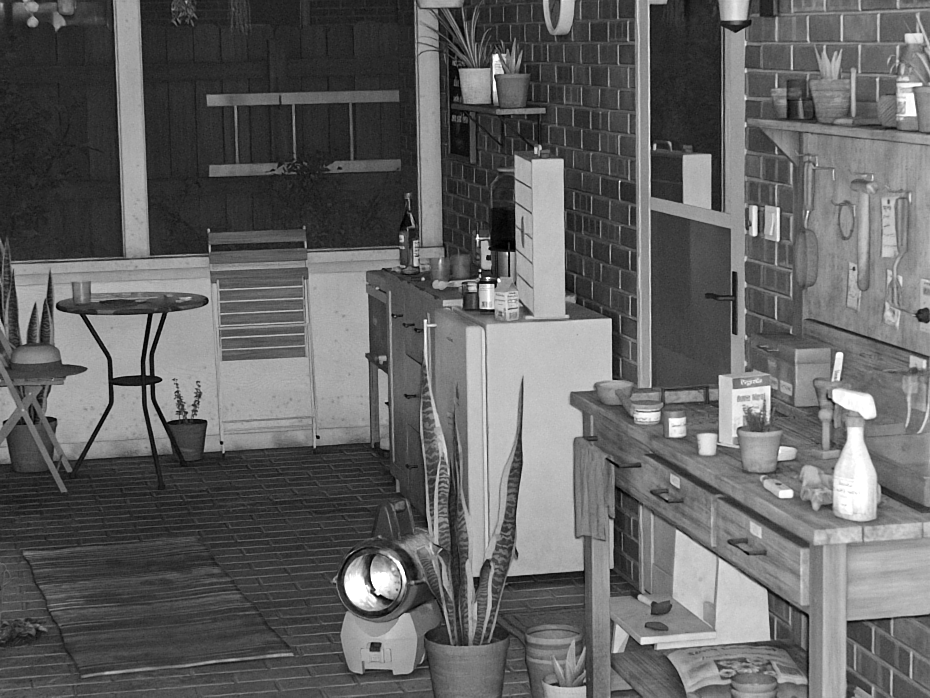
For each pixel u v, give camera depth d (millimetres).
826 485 4033
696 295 6264
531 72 7902
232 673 6127
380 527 6116
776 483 4112
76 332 9205
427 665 6160
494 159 8512
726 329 6031
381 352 9043
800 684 4974
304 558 7446
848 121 4804
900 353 4774
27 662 6264
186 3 8696
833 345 5141
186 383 9334
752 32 5701
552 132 7665
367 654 6024
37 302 9153
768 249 5665
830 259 5162
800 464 4378
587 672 5377
